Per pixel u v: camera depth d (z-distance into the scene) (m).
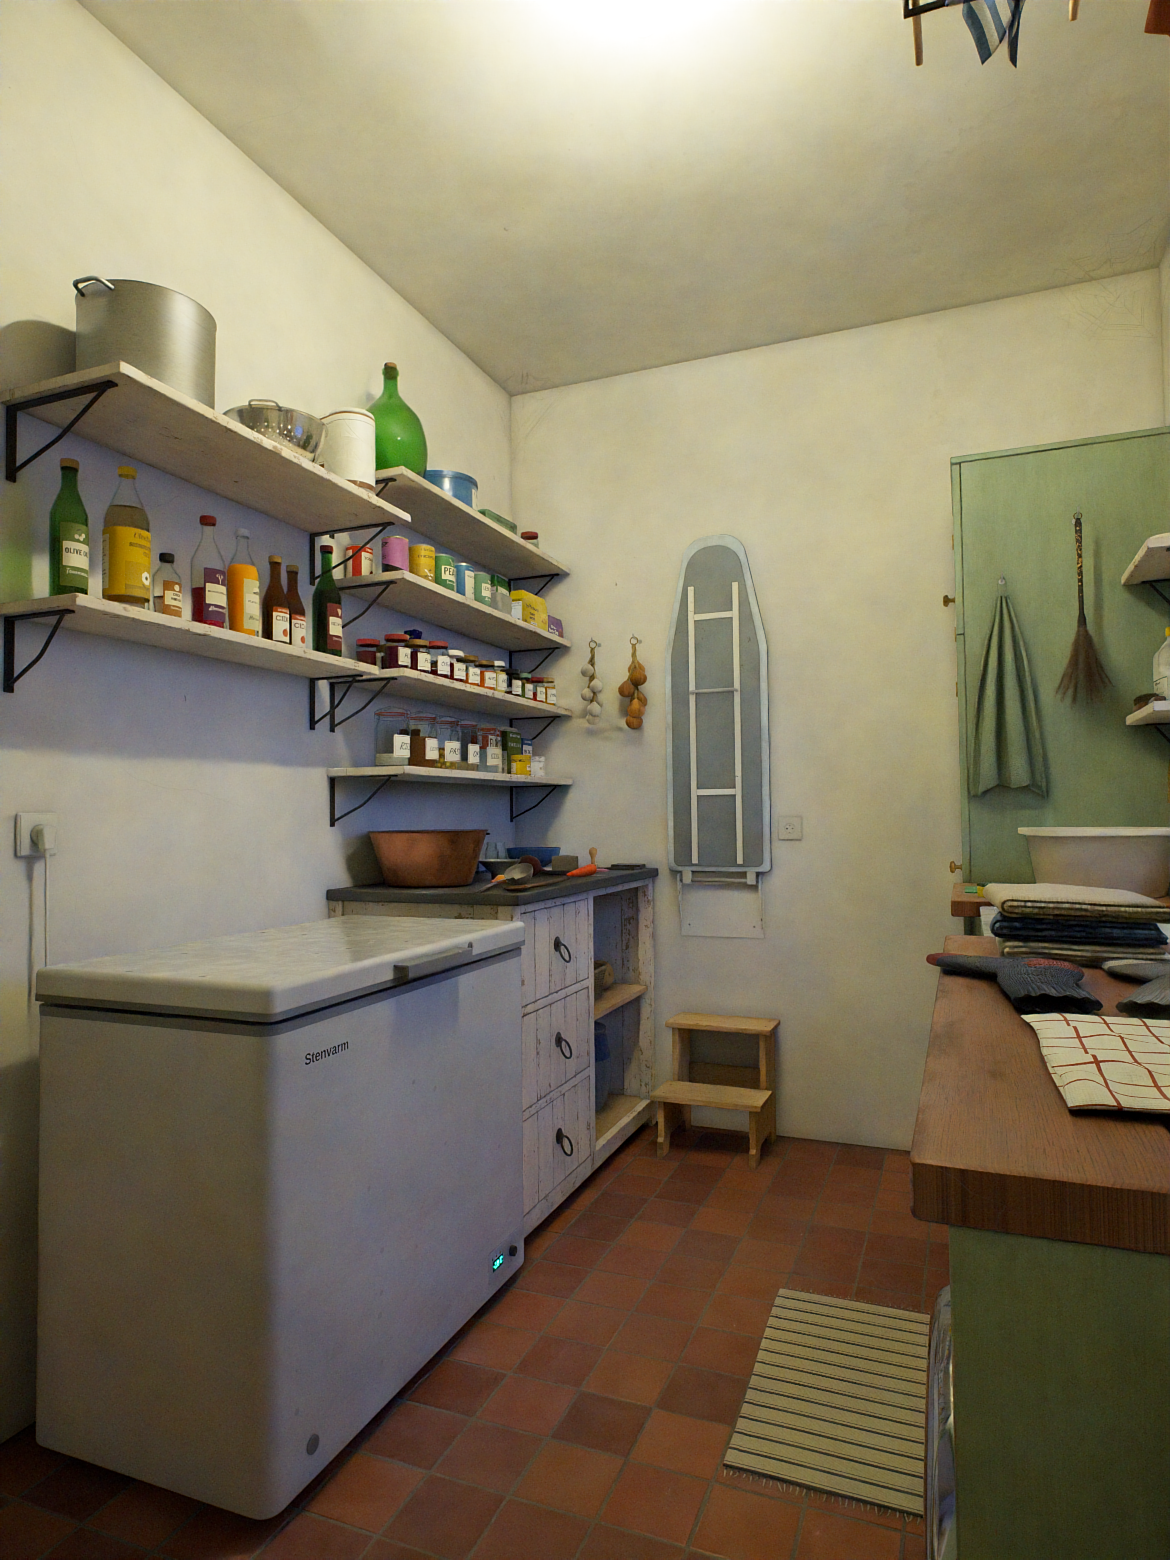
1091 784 2.424
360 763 2.696
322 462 2.323
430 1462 1.599
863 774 3.126
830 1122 3.133
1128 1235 0.487
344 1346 1.582
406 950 1.795
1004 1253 0.513
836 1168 2.897
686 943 3.338
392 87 2.106
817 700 3.190
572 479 3.559
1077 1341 0.498
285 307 2.440
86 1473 1.582
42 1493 1.536
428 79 2.084
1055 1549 0.499
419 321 3.052
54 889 1.782
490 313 3.059
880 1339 1.949
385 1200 1.702
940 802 3.032
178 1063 1.497
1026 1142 0.551
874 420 3.145
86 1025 1.576
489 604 2.950
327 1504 1.504
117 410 1.740
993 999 0.967
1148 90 2.140
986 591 2.532
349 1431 1.589
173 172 2.099
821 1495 1.512
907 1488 1.519
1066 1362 0.500
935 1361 0.776
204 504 2.161
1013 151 2.333
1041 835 2.100
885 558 3.119
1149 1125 0.577
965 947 1.336
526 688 3.244
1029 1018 0.849
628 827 3.434
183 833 2.080
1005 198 2.513
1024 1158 0.526
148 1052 1.522
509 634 3.265
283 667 2.311
